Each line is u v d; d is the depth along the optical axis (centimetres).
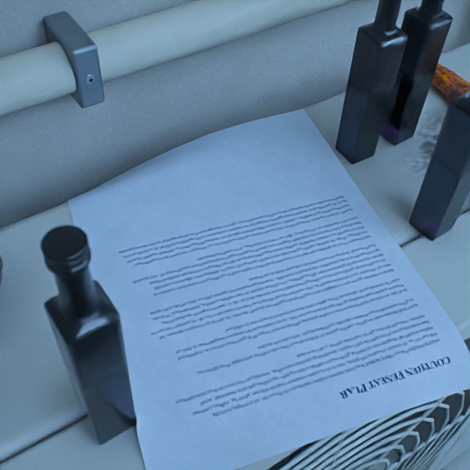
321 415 37.2
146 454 35.2
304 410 37.4
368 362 39.6
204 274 43.6
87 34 46.6
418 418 52.3
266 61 63.2
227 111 64.8
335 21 65.0
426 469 79.4
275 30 61.0
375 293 43.2
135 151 61.3
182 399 37.5
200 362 39.2
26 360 38.8
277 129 54.0
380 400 38.2
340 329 41.2
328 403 37.7
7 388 37.6
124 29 47.2
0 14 44.9
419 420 52.4
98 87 47.0
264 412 37.2
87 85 46.3
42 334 40.1
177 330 40.6
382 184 50.2
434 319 42.0
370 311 42.2
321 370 39.1
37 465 34.7
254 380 38.5
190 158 51.2
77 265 24.7
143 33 47.5
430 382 39.4
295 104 70.2
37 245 44.7
